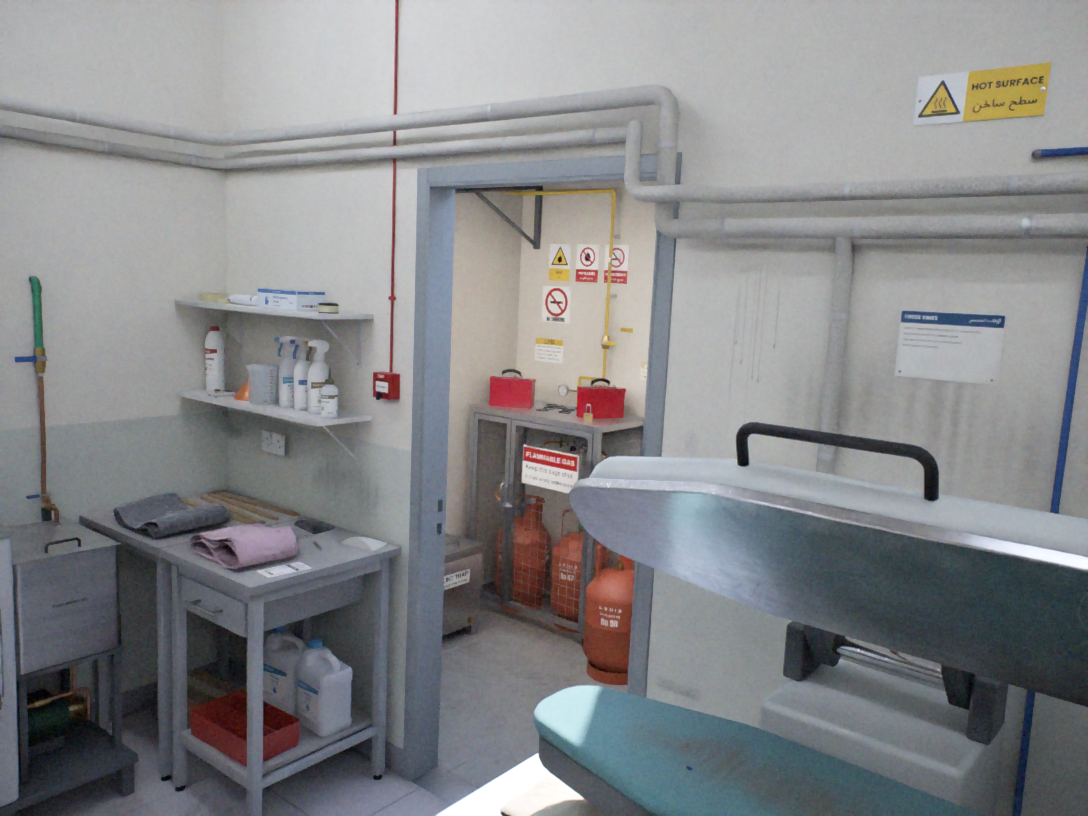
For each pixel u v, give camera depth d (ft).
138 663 11.886
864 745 5.747
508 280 16.537
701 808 4.992
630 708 6.110
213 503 10.709
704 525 5.446
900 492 4.689
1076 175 5.620
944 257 6.362
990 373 6.233
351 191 10.337
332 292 10.724
